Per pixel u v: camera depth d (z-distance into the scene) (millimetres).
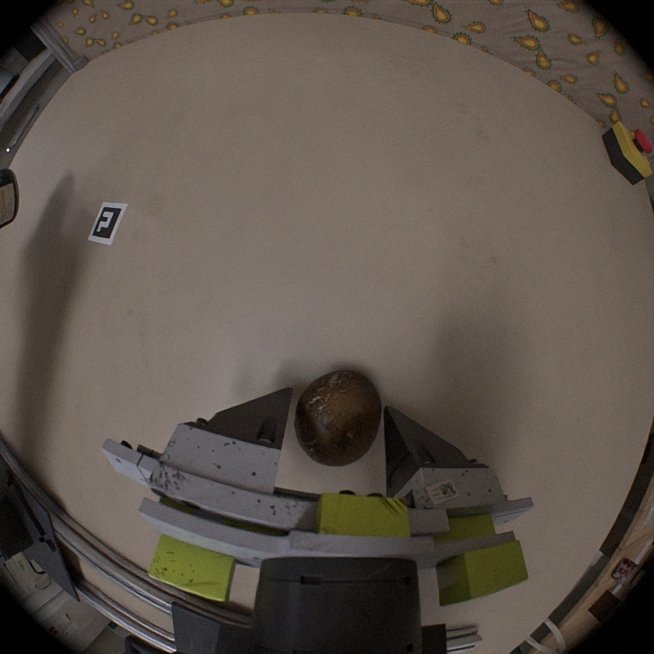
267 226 201
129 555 178
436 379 187
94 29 177
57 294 205
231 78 221
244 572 175
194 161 210
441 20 196
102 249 206
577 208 194
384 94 211
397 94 210
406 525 68
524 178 198
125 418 192
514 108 207
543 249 192
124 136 220
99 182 215
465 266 193
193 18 234
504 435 180
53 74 291
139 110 224
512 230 194
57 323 203
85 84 250
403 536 64
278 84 216
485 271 192
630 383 174
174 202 207
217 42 233
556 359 183
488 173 200
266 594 54
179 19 229
